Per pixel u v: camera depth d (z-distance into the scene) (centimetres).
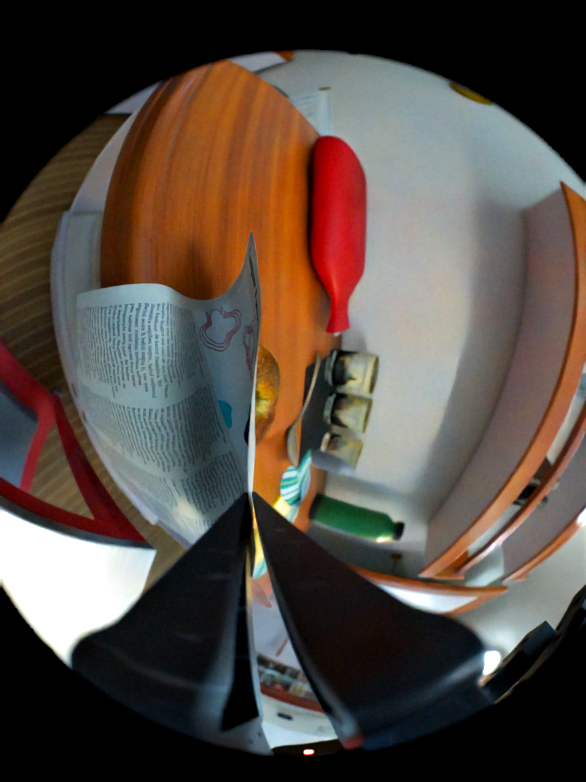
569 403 16.0
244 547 5.1
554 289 15.7
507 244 23.4
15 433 18.2
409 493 62.1
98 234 20.8
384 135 20.0
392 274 39.0
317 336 35.3
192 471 11.8
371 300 43.6
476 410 43.0
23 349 27.0
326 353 41.7
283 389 28.6
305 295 27.8
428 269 35.2
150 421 9.2
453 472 52.4
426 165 21.8
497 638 27.1
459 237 28.5
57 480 45.8
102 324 6.6
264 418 21.5
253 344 11.4
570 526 18.9
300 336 29.5
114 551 11.1
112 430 9.9
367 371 38.8
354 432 60.8
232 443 14.6
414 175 24.7
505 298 29.6
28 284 19.9
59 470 47.4
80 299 6.5
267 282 19.6
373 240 36.9
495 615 41.9
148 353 7.9
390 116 14.8
